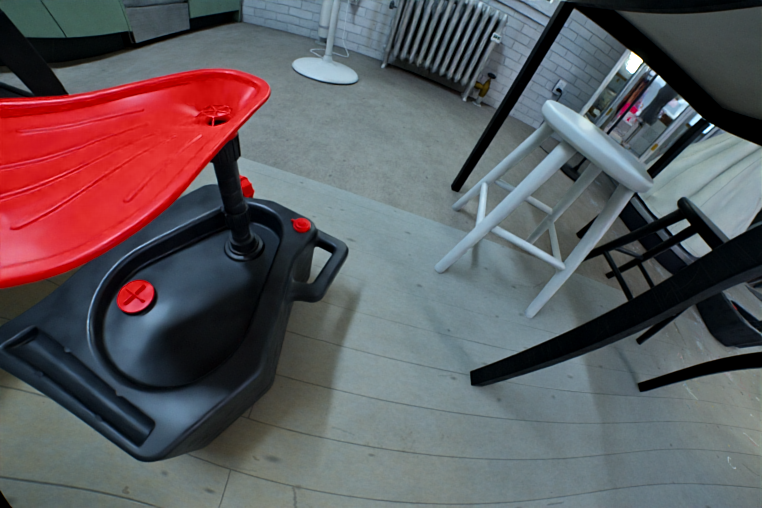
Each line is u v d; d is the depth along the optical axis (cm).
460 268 71.3
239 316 33.0
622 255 114.7
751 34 27.1
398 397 45.4
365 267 61.6
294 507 30.0
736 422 67.2
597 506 39.2
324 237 44.2
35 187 10.3
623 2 30.8
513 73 181.1
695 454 53.3
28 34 62.7
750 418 71.1
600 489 41.7
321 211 68.3
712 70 40.5
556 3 144.5
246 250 38.6
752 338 91.6
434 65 169.1
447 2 144.8
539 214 107.7
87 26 74.9
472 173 110.2
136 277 30.5
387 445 39.7
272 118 89.8
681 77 51.6
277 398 39.2
